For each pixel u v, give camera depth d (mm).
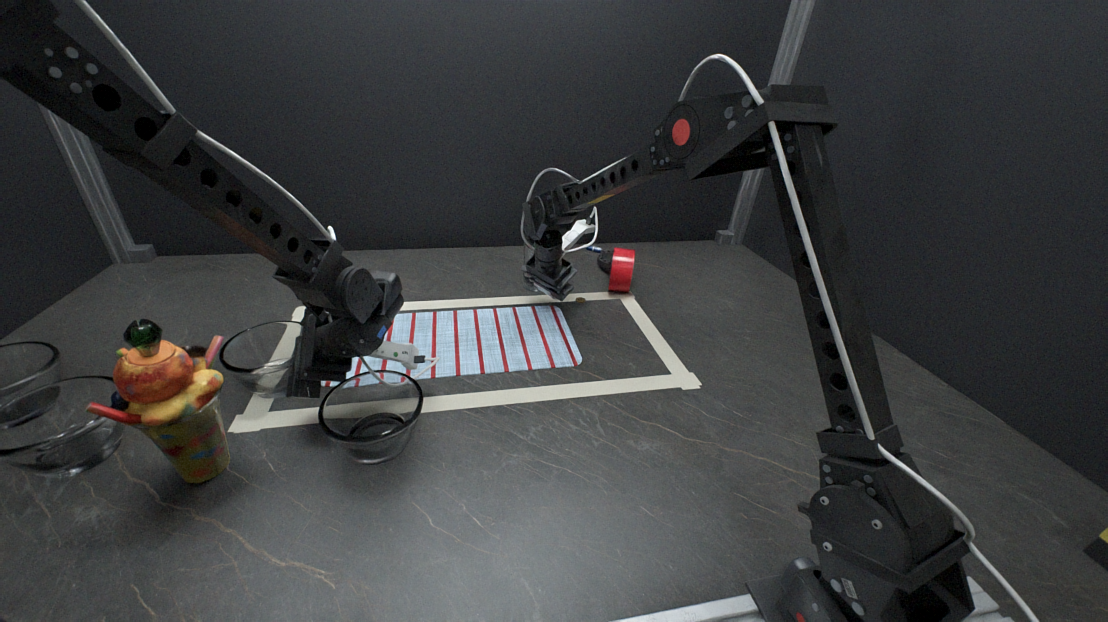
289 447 645
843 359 346
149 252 1116
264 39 969
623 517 575
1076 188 666
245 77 996
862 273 1017
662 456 665
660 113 1213
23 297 869
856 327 370
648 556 532
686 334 957
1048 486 654
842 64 1042
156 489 576
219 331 881
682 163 479
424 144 1137
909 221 908
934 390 834
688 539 553
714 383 819
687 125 449
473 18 1022
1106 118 633
